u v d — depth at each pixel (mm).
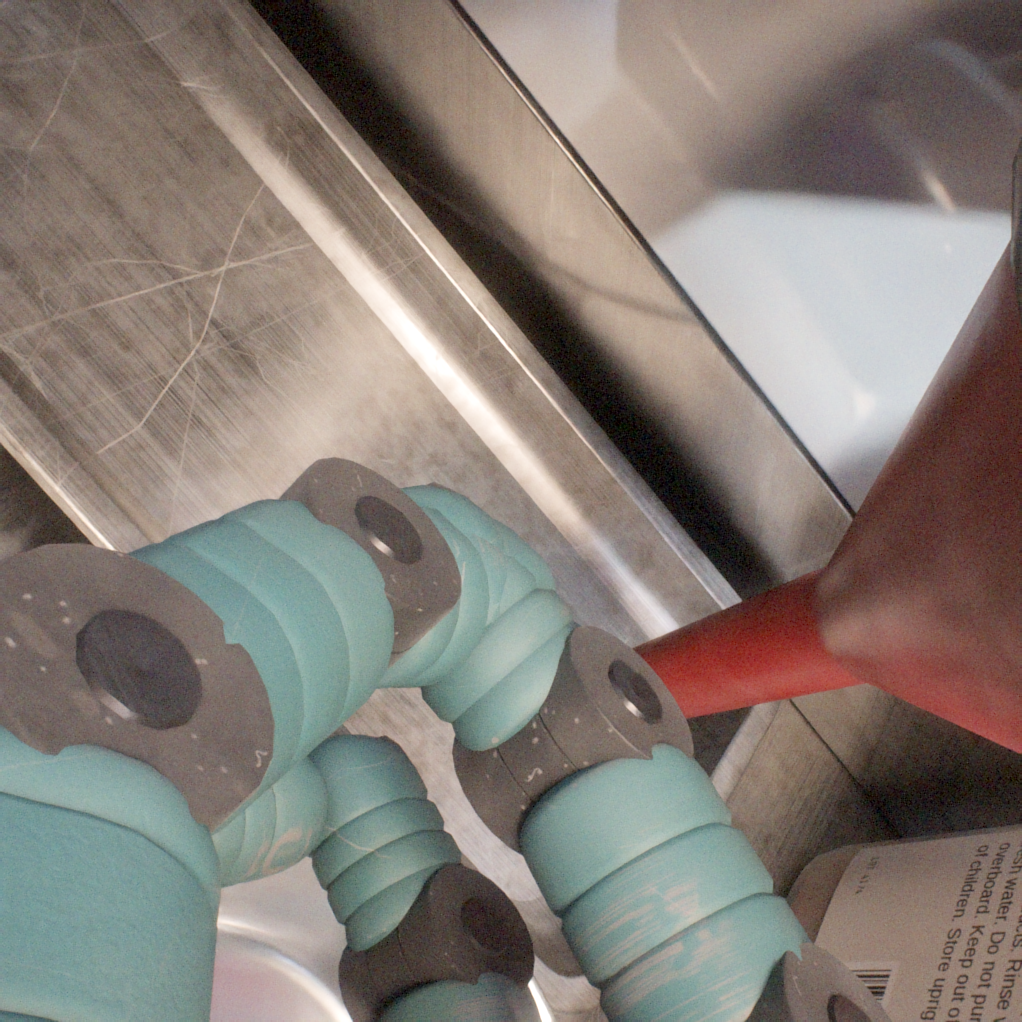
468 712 101
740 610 211
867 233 244
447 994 117
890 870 290
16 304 241
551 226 288
